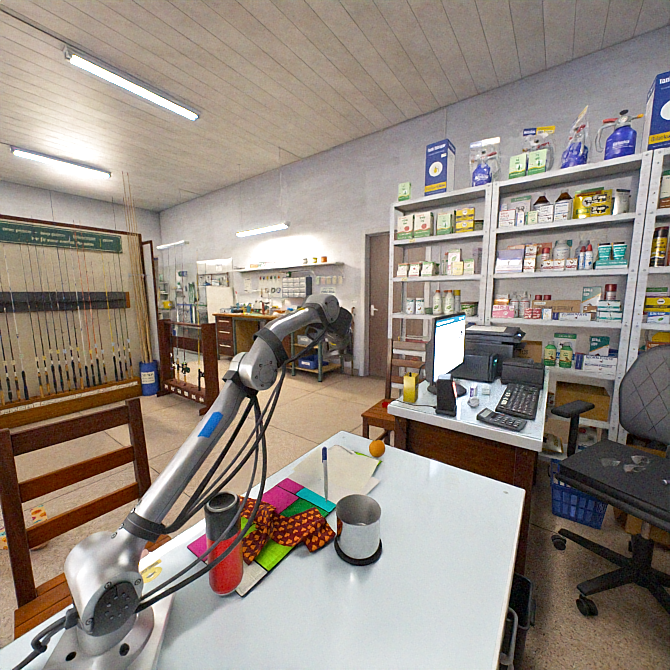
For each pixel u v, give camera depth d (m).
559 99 2.894
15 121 3.719
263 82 3.067
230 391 0.538
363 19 2.370
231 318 5.403
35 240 3.007
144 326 3.876
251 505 0.707
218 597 0.507
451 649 0.430
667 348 1.311
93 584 0.369
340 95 3.279
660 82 1.576
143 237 7.576
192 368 5.157
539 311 1.984
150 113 3.577
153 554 0.591
